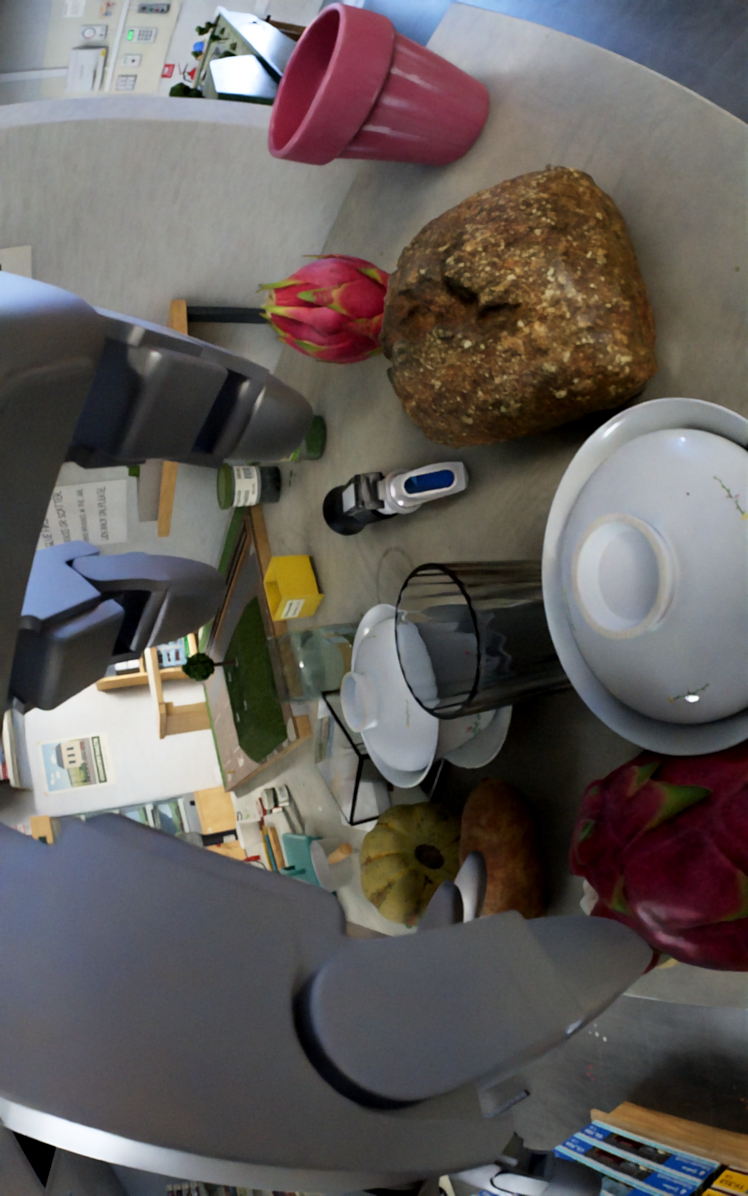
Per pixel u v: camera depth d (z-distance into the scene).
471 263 0.184
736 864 0.117
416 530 0.414
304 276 0.302
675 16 0.402
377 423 0.444
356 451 0.487
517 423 0.232
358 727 0.307
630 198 0.175
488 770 0.370
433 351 0.220
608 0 0.491
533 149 0.212
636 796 0.146
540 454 0.283
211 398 0.091
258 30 0.690
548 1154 0.175
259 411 0.112
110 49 1.616
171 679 4.208
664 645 0.135
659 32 0.466
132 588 0.122
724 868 0.117
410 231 0.344
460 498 0.357
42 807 3.485
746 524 0.111
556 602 0.193
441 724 0.280
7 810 3.357
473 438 0.265
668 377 0.197
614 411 0.230
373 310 0.318
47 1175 1.539
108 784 3.756
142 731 3.999
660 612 0.124
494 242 0.177
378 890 0.347
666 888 0.127
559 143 0.194
